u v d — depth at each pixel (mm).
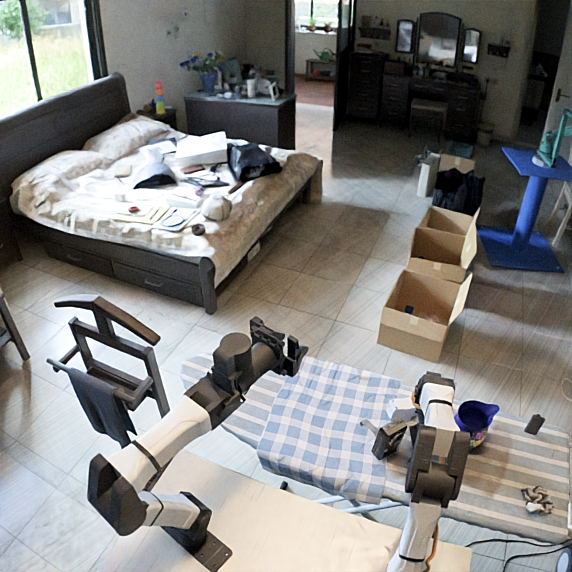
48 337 2729
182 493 899
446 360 2621
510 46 5194
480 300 3078
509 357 2627
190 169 3586
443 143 5699
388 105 5897
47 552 1632
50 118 3593
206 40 5658
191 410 757
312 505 1040
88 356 1605
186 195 3116
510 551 1667
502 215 4114
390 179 4699
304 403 1277
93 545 1688
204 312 2961
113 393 1352
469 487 1047
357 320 2911
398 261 3460
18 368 2499
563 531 921
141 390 1397
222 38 5986
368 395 1300
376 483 1068
